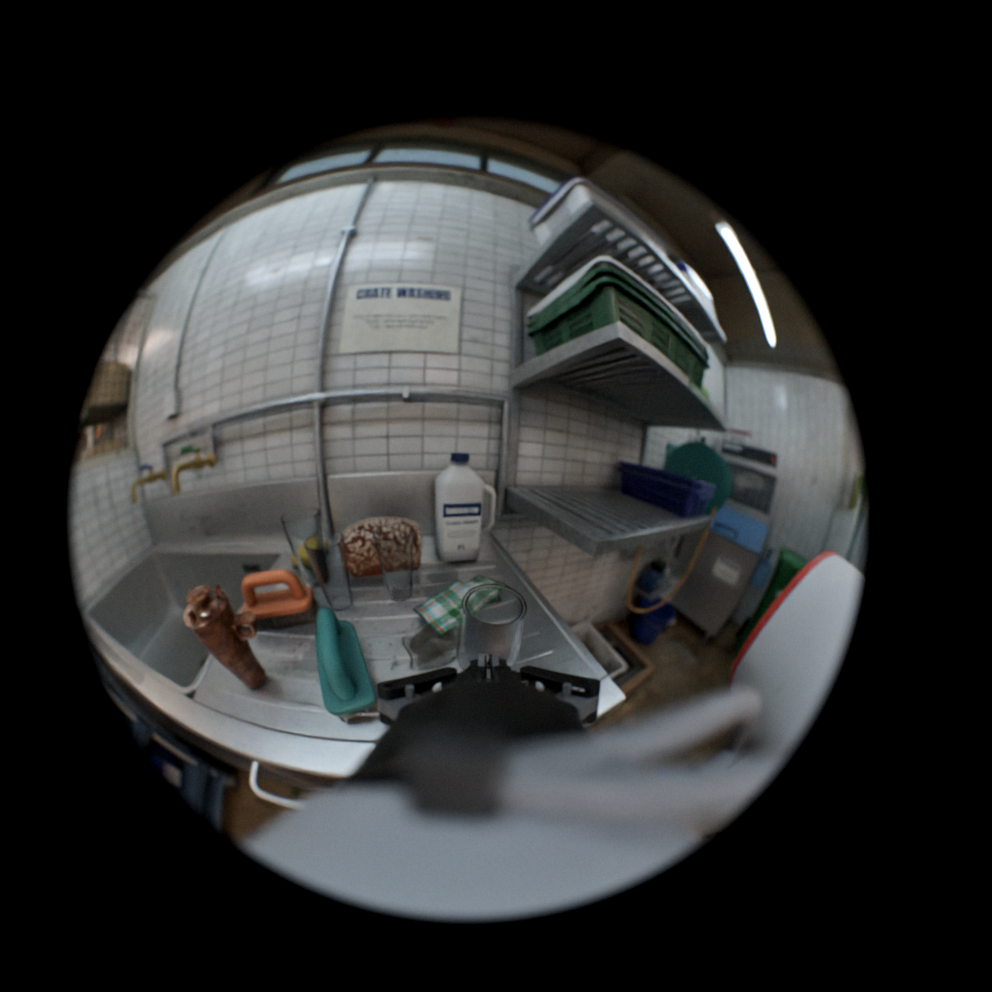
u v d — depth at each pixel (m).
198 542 0.442
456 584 0.435
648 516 0.510
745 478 0.792
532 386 0.621
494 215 0.319
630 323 0.254
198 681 0.111
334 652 0.179
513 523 0.775
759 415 0.663
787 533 0.527
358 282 0.369
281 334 0.363
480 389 0.590
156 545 0.345
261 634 0.254
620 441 0.782
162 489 0.325
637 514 0.513
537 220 0.258
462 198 0.258
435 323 0.481
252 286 0.232
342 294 0.373
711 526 0.959
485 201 0.275
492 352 0.555
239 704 0.128
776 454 0.488
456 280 0.437
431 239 0.347
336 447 0.543
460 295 0.458
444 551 0.533
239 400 0.388
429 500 0.648
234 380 0.356
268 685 0.178
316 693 0.198
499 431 0.650
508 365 0.580
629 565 1.103
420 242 0.346
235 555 0.462
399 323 0.457
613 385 0.494
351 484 0.571
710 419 0.439
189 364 0.239
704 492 0.461
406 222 0.290
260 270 0.211
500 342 0.547
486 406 0.613
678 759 0.318
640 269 0.236
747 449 0.730
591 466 0.782
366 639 0.308
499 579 0.494
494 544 0.657
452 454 0.495
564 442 0.717
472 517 0.521
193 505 0.402
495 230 0.358
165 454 0.298
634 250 0.198
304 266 0.277
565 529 0.424
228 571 0.464
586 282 0.242
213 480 0.430
